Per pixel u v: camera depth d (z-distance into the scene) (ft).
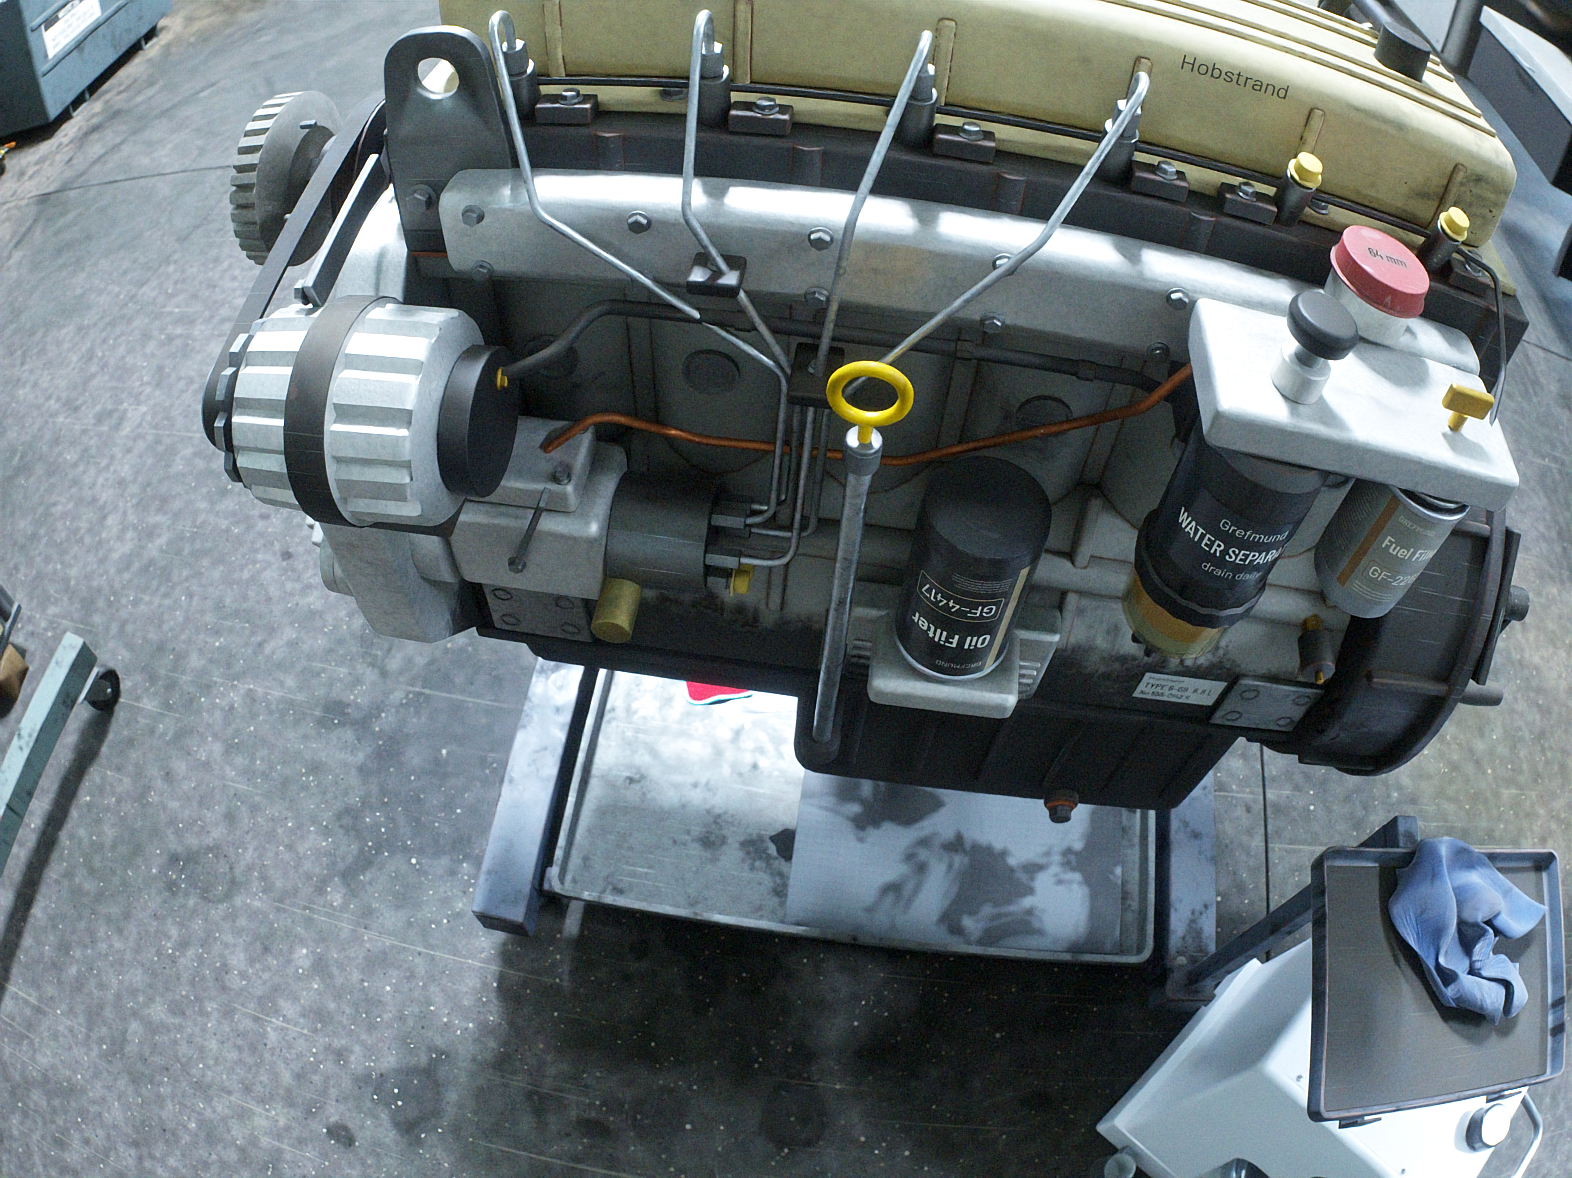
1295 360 1.733
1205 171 1.979
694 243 2.035
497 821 4.846
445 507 2.185
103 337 7.668
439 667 6.000
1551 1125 4.271
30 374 7.434
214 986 4.770
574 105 1.956
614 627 2.642
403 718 5.801
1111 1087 4.762
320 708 5.799
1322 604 2.831
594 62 2.016
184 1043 4.543
